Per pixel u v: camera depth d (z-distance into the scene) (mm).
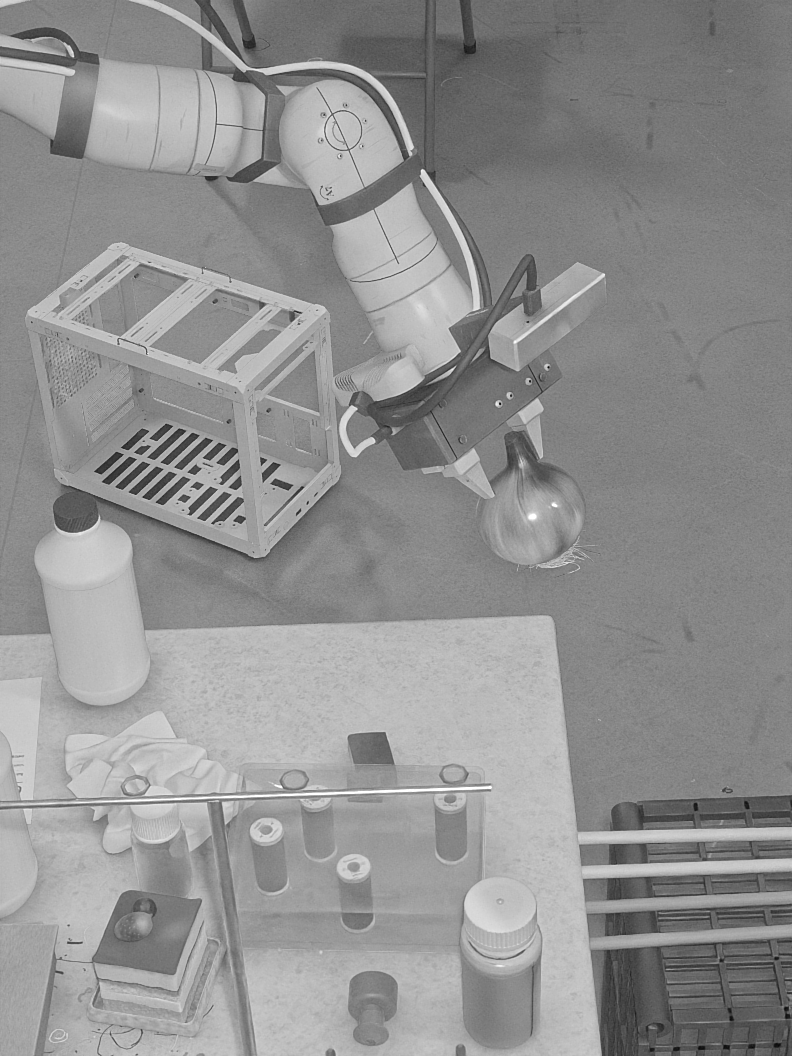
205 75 1319
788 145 3439
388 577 2634
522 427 1439
